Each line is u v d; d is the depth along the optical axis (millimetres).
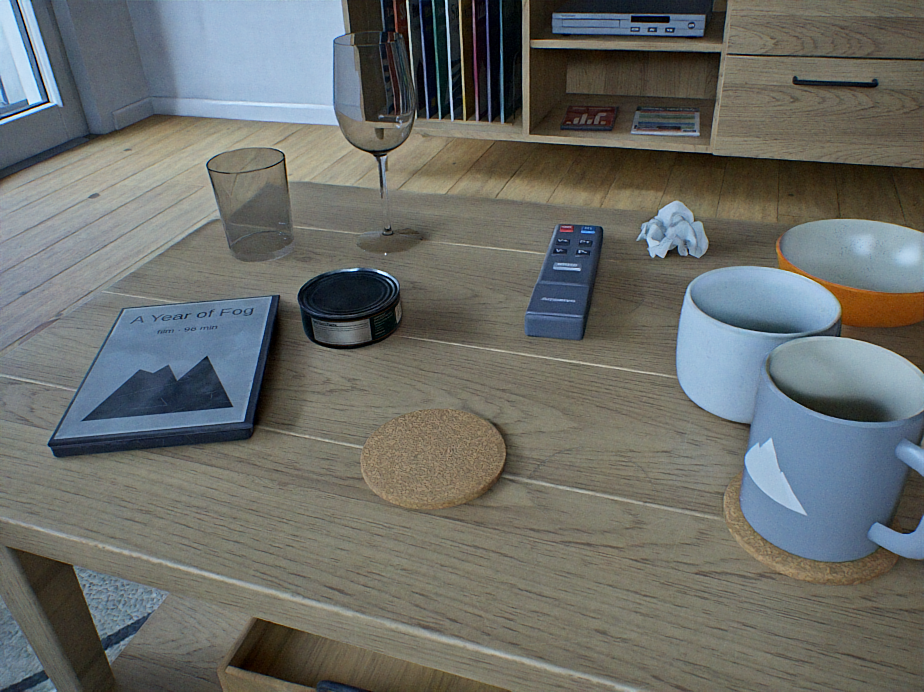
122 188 2277
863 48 1678
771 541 432
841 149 1795
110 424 546
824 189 2027
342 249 806
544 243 796
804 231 685
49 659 675
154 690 723
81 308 723
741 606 409
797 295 557
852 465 384
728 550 442
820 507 402
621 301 688
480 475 496
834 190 2018
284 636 757
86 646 688
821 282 597
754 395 507
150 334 649
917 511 461
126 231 2005
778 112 1799
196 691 720
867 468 384
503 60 2030
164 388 581
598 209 863
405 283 735
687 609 409
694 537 451
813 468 393
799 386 452
